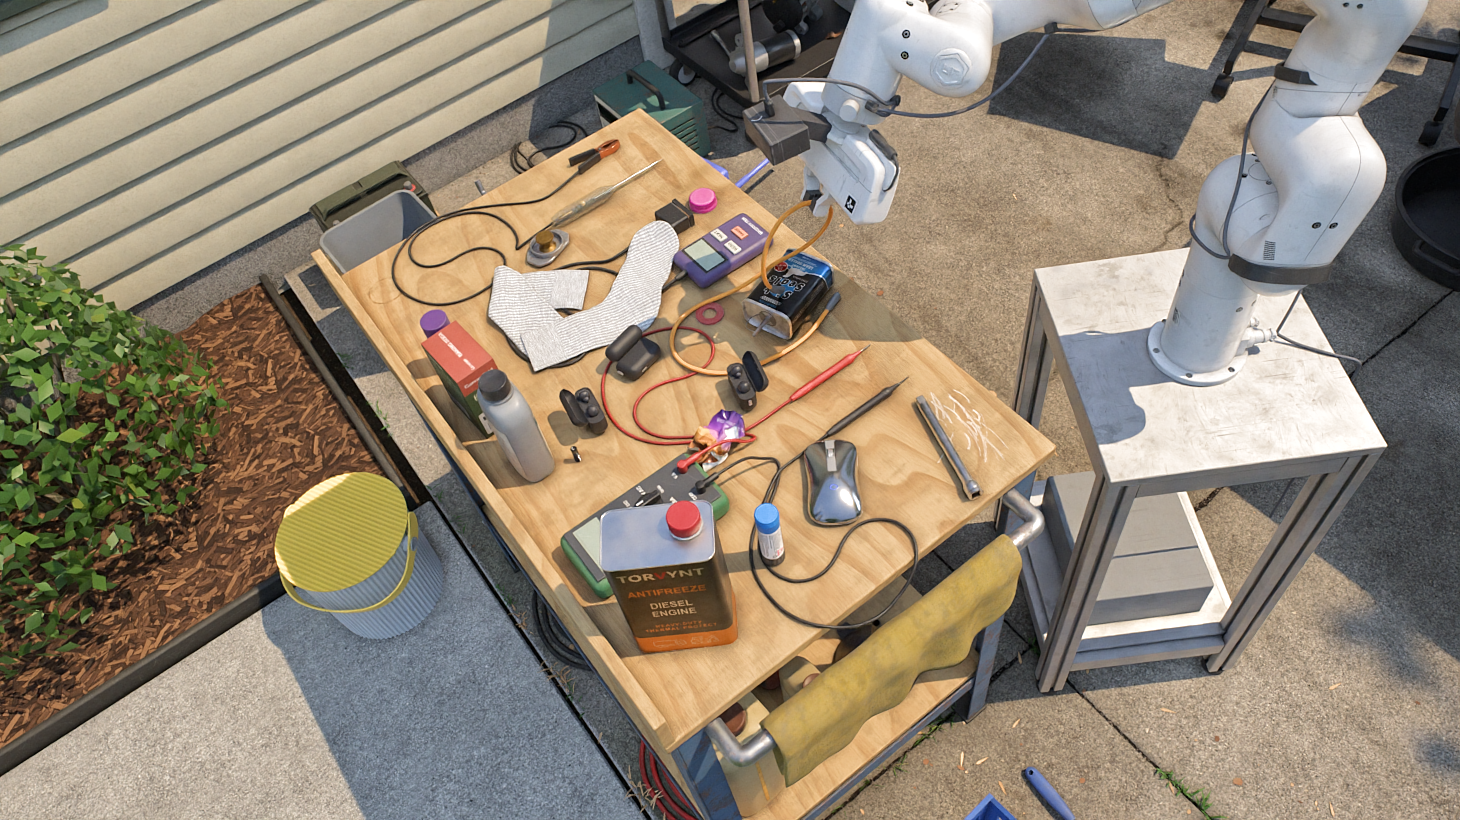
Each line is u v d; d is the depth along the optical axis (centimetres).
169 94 234.2
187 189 250.1
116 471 198.0
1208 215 118.8
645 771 188.2
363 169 275.9
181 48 229.7
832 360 131.2
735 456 124.3
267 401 253.6
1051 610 181.9
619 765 190.2
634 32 301.8
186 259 261.1
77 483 245.1
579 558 114.7
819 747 115.3
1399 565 194.1
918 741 185.4
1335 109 102.9
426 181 291.4
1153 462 129.9
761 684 171.9
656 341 136.8
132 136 235.8
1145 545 176.1
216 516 232.8
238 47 237.1
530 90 292.4
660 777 188.0
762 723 109.7
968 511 116.0
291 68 247.5
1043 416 223.9
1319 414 131.0
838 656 173.2
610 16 294.5
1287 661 186.1
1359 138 101.0
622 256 147.1
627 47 304.9
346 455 239.0
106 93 226.1
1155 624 178.0
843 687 110.7
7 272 193.8
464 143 291.3
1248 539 201.0
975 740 184.8
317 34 246.1
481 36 272.7
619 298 141.5
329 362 268.6
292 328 263.2
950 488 118.0
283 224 271.5
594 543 115.0
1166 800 174.8
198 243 260.5
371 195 261.9
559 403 132.6
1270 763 176.2
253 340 265.4
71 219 238.6
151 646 215.8
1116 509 136.0
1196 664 187.8
